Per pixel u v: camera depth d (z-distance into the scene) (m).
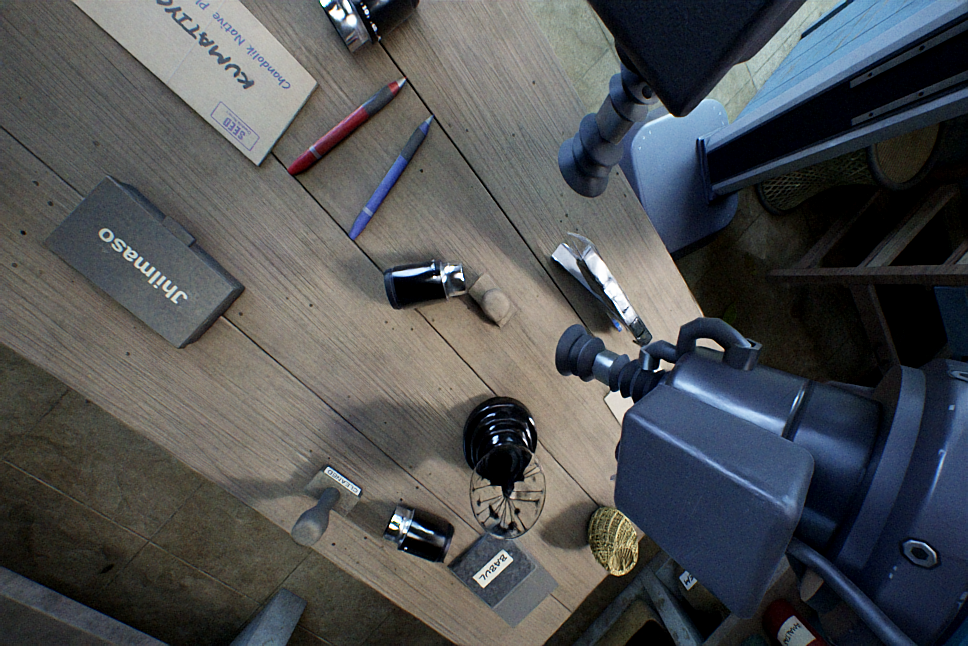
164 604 1.030
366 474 0.329
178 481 0.966
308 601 1.143
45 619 0.713
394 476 0.337
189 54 0.232
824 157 0.608
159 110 0.236
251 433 0.296
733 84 1.110
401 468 0.338
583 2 0.951
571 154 0.109
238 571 1.063
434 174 0.287
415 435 0.333
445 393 0.331
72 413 0.871
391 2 0.230
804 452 0.058
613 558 0.356
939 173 1.022
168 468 0.952
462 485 0.357
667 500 0.066
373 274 0.292
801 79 0.894
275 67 0.244
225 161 0.251
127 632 0.784
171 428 0.280
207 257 0.255
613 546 0.352
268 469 0.306
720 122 0.856
